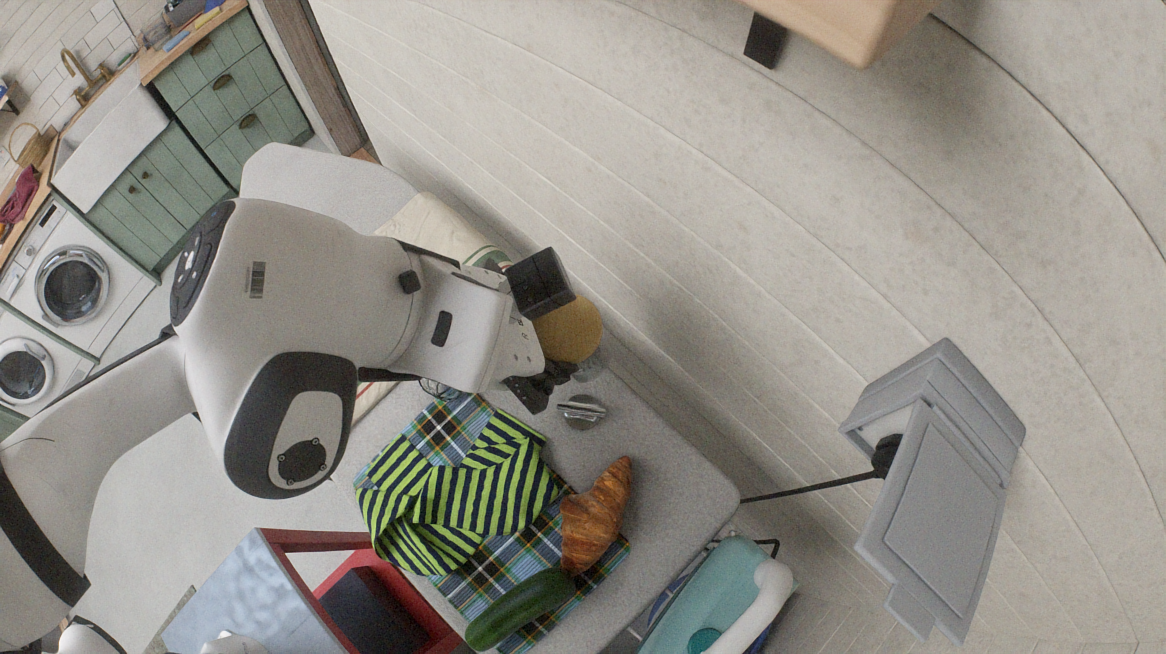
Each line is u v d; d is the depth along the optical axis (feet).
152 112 3.727
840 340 1.139
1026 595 0.963
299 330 0.683
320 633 1.844
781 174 0.925
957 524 0.600
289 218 0.656
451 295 0.893
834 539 2.089
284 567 2.026
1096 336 0.471
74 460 0.502
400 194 2.336
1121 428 0.468
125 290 4.916
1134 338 0.388
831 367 1.247
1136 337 0.383
